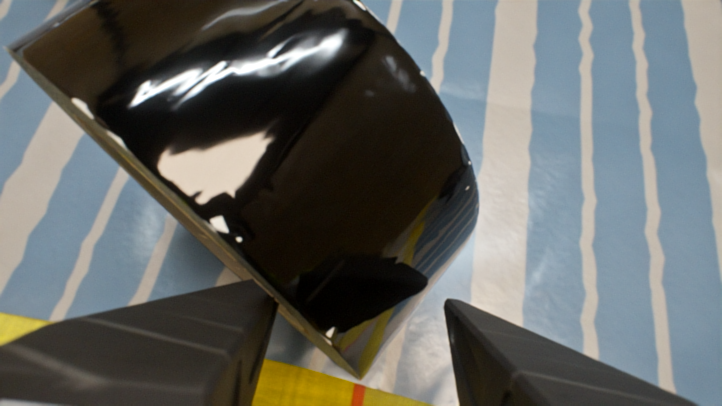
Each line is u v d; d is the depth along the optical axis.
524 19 0.236
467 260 0.178
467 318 0.094
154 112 0.066
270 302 0.088
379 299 0.085
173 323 0.066
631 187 0.193
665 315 0.171
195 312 0.072
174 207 0.149
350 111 0.076
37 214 0.180
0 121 0.199
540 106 0.211
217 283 0.171
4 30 0.222
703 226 0.186
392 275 0.086
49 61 0.070
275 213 0.069
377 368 0.159
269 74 0.072
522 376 0.065
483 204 0.188
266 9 0.075
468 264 0.177
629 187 0.193
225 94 0.069
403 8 0.235
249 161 0.068
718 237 0.185
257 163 0.069
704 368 0.163
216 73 0.070
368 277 0.081
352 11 0.079
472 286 0.173
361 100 0.077
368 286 0.082
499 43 0.228
